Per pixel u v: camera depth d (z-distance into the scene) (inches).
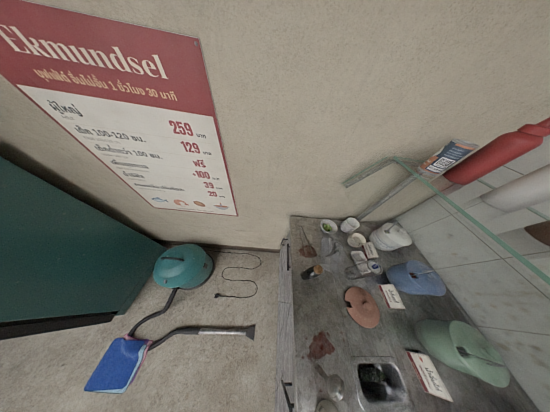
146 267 42.15
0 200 17.90
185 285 37.03
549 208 13.59
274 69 11.39
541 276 7.23
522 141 10.18
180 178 22.40
